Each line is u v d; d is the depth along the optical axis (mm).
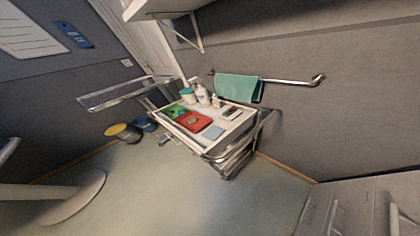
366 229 320
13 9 719
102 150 1510
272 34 318
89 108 648
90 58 1046
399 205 291
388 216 296
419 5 175
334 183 578
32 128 1025
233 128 428
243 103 646
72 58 977
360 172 494
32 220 932
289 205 757
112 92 864
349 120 362
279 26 296
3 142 782
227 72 539
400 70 230
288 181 874
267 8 284
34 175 1197
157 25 584
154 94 1626
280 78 400
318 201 596
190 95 624
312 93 370
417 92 238
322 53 283
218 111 577
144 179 1075
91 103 721
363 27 219
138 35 945
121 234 771
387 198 326
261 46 359
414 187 289
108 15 958
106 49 1085
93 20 950
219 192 886
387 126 313
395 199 307
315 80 308
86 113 1226
